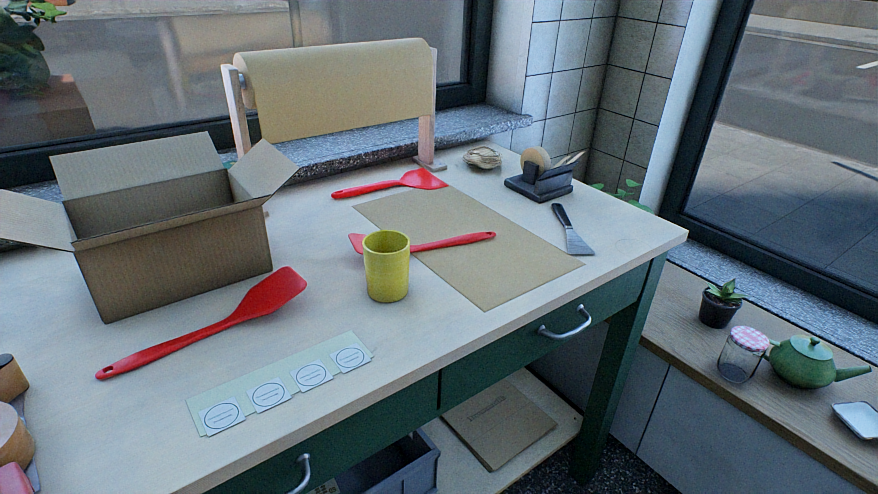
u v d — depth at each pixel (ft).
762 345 3.914
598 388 4.435
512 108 5.304
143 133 3.733
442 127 4.783
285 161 2.879
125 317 2.540
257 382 2.214
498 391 5.188
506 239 3.366
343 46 3.425
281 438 1.988
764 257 5.498
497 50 5.228
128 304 2.519
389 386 2.263
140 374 2.233
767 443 3.953
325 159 3.994
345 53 3.390
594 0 5.133
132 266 2.447
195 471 1.845
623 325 3.988
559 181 3.913
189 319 2.559
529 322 2.931
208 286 2.740
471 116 5.116
